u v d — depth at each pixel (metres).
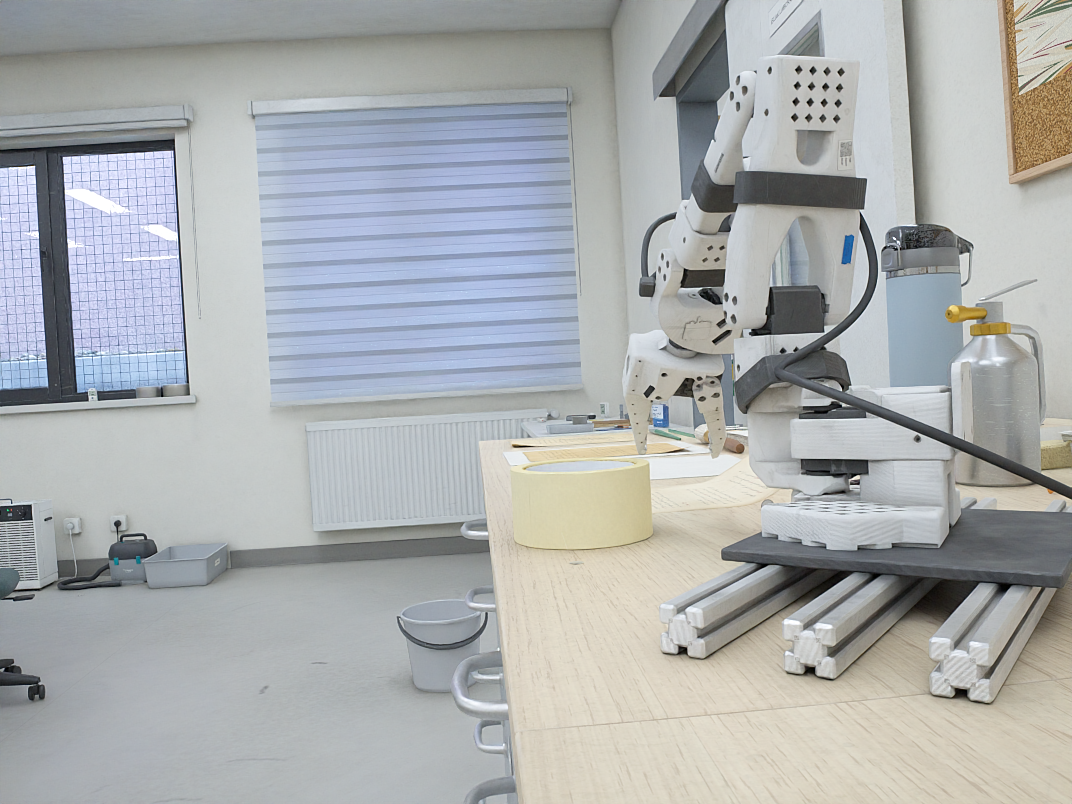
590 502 0.573
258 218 5.008
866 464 0.439
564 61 5.092
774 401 0.483
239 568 5.024
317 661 3.248
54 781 2.298
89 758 2.444
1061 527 0.423
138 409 4.997
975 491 0.710
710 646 0.348
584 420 3.855
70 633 3.784
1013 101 1.419
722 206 0.523
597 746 0.271
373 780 2.240
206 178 4.983
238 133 4.987
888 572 0.378
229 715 2.740
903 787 0.231
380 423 4.960
